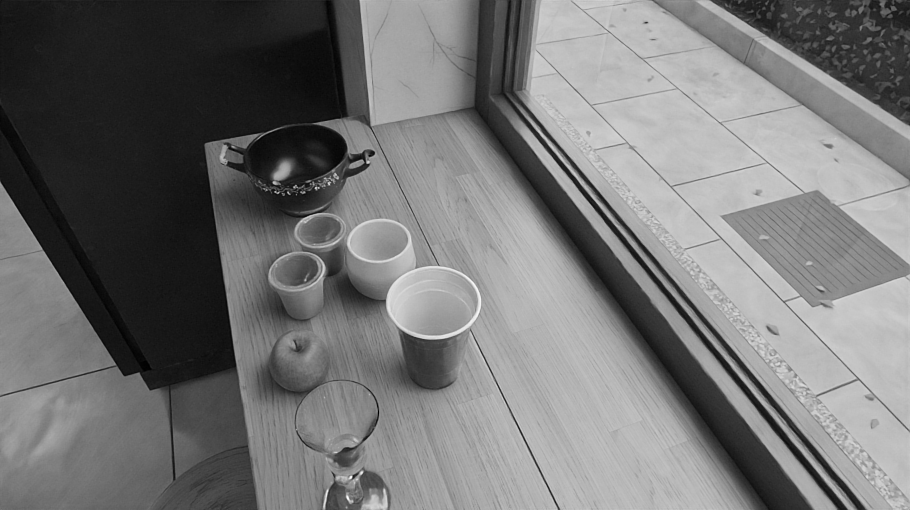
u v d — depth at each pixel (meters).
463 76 1.039
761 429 0.584
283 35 1.083
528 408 0.656
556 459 0.615
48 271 1.905
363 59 0.964
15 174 1.076
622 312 0.755
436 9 0.940
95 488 1.420
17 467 1.450
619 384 0.680
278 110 1.177
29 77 0.980
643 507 0.582
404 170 0.950
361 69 0.999
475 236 0.847
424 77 1.013
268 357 0.696
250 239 0.833
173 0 0.981
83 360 1.672
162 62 1.040
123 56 1.011
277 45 1.091
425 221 0.867
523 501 0.584
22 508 1.382
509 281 0.788
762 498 0.590
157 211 1.229
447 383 0.666
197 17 1.012
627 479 0.602
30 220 1.144
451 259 0.814
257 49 1.083
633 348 0.716
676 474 0.606
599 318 0.747
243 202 0.888
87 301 1.315
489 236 0.847
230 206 0.881
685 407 0.661
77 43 0.972
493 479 0.599
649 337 0.717
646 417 0.651
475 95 1.074
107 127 1.080
